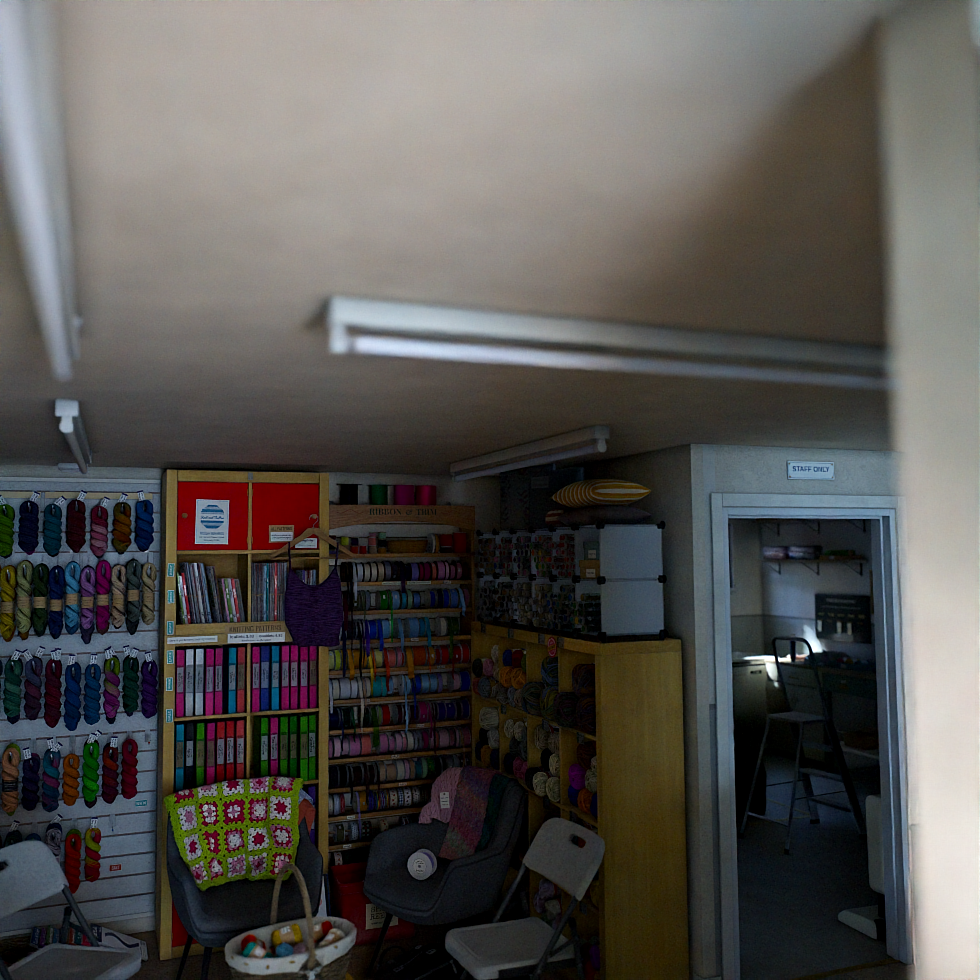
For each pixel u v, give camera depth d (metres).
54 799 4.560
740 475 4.199
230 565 5.091
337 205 1.280
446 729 5.335
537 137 1.077
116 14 0.825
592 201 1.274
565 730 4.311
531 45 0.882
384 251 1.475
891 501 4.489
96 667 4.675
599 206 1.293
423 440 3.908
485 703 5.296
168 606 4.599
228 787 4.368
